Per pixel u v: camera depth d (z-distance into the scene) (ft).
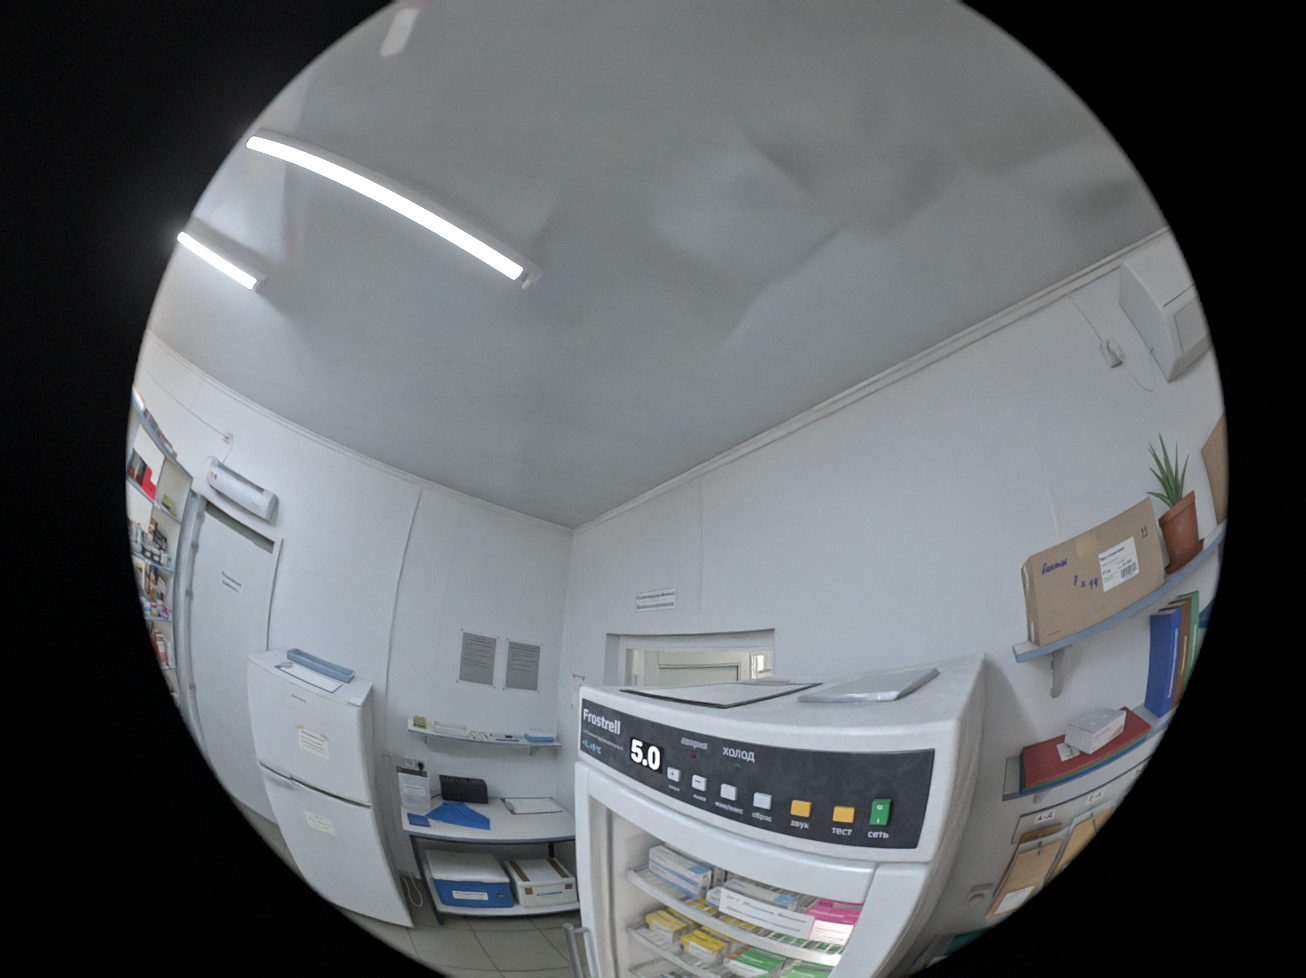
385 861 1.213
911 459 2.825
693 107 1.309
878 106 1.047
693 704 1.401
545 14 0.538
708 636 4.332
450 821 2.809
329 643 3.571
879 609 2.619
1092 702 0.721
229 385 2.586
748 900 0.573
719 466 4.858
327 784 1.433
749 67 1.007
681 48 0.911
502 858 3.488
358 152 0.981
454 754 4.306
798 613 3.235
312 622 3.456
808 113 1.244
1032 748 0.949
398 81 0.596
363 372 3.228
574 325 2.966
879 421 3.209
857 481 3.226
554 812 4.322
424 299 2.497
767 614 3.508
